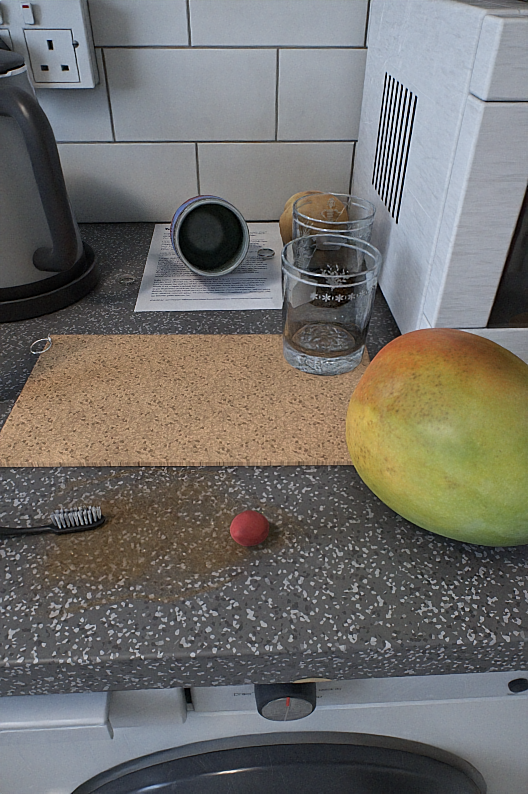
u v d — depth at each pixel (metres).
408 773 0.504
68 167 0.733
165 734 0.485
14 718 0.388
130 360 0.518
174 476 0.412
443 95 0.415
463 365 0.323
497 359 0.329
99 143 0.719
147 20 0.641
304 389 0.486
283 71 0.679
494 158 0.374
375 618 0.327
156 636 0.317
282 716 0.419
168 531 0.374
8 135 0.509
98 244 0.727
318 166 0.749
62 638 0.316
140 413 0.460
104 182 0.747
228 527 0.377
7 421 0.450
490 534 0.311
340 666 0.325
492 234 0.406
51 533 0.371
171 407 0.466
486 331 0.457
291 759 0.484
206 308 0.601
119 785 0.514
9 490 0.400
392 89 0.542
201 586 0.342
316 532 0.374
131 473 0.414
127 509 0.388
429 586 0.343
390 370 0.339
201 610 0.330
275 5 0.639
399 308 0.540
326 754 0.491
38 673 0.312
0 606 0.330
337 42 0.664
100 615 0.326
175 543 0.366
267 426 0.449
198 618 0.326
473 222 0.400
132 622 0.323
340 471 0.417
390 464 0.324
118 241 0.735
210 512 0.386
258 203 0.775
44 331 0.564
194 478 0.411
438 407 0.312
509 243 0.412
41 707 0.394
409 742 0.545
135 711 0.429
